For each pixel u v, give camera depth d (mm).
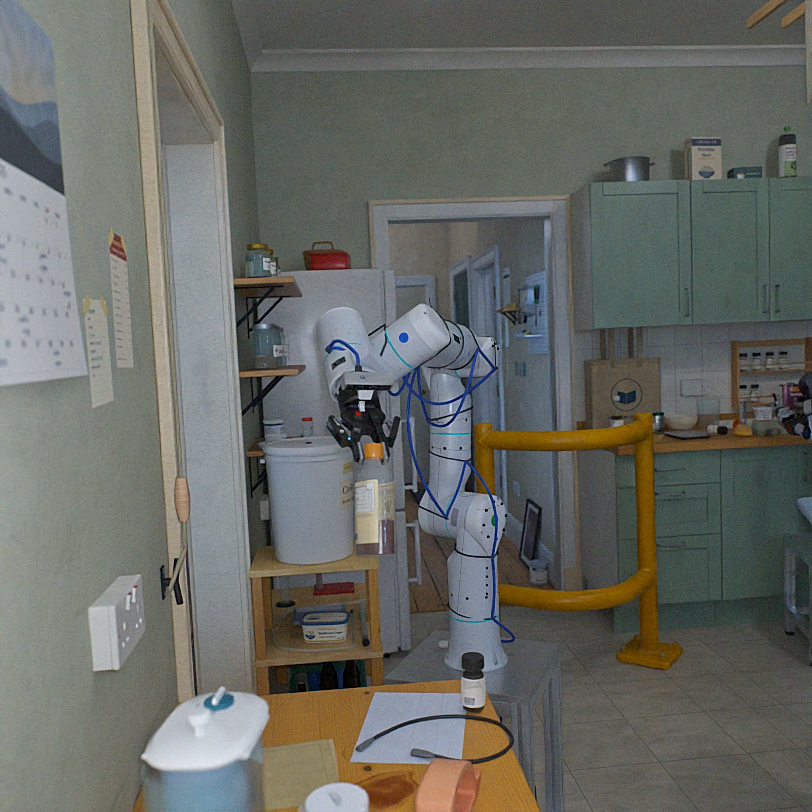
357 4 3345
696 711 2931
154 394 1446
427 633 3843
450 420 1843
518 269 5026
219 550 2488
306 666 3046
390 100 3950
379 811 1119
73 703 937
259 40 3648
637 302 3823
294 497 2573
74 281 1022
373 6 3371
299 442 2734
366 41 3757
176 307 2420
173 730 838
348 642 2702
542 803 2393
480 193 4026
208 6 2467
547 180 4054
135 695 1212
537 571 4517
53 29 990
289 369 2564
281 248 3953
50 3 984
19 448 816
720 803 2353
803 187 3851
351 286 3391
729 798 2376
